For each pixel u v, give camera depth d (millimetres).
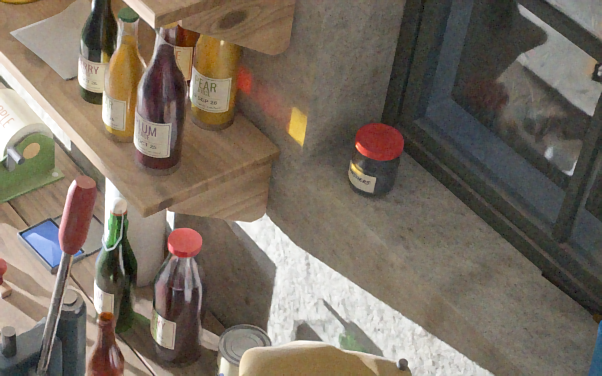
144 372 2163
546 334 1717
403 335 1850
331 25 1746
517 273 1792
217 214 1944
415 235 1822
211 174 1862
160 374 2164
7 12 2080
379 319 1884
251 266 2128
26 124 2382
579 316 1747
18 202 2412
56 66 1987
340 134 1921
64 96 1947
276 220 2012
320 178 1884
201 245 2033
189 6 1608
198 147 1900
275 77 1869
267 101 1909
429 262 1787
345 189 1873
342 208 1855
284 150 1921
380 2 1785
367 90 1896
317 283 1984
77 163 2530
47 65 1995
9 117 2394
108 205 2195
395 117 1935
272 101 1898
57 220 2386
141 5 1598
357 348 1960
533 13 1641
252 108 1949
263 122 1939
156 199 1812
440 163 1896
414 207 1863
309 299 2020
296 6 1765
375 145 1820
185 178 1850
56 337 1674
